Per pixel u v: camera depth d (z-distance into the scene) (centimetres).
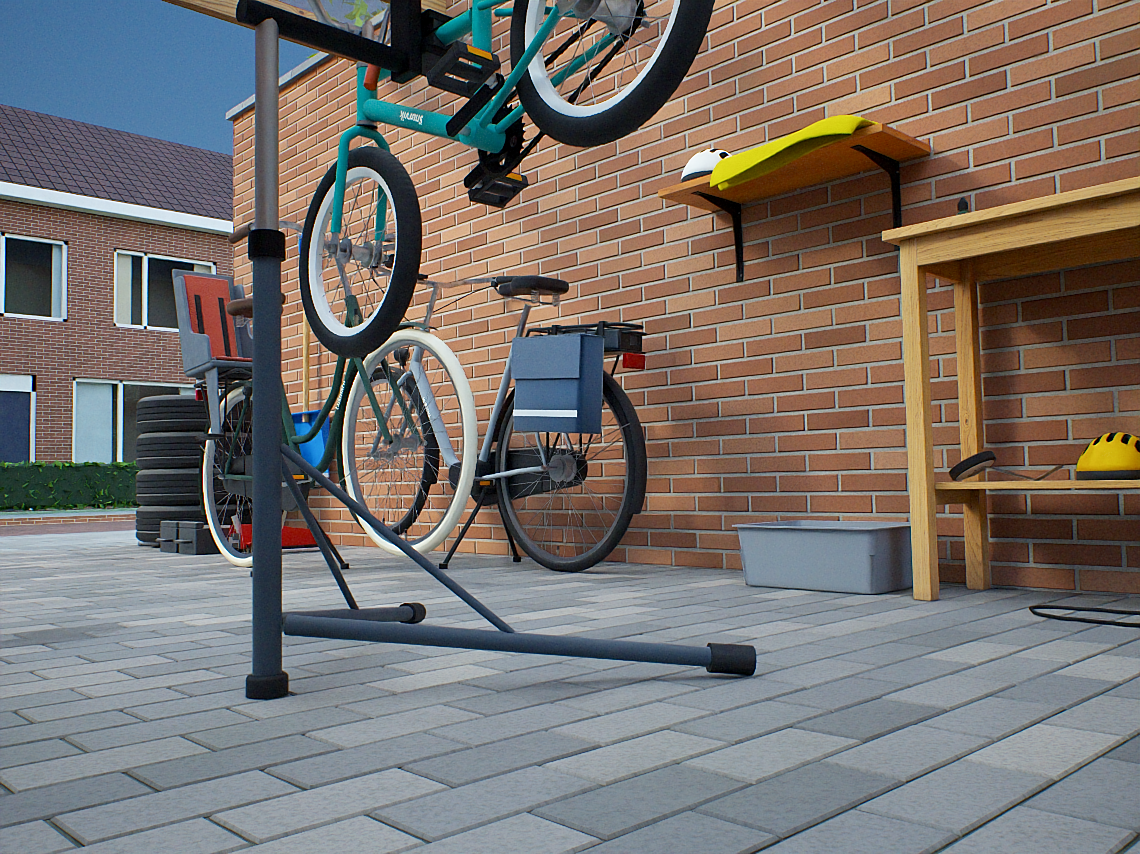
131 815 91.4
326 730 122.0
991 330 262.9
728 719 123.5
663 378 346.1
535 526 393.4
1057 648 168.4
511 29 151.3
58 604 265.1
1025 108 258.5
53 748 116.1
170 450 507.5
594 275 372.4
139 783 101.5
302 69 535.1
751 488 317.7
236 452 521.2
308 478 330.2
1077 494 246.4
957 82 272.1
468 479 278.5
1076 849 78.6
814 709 127.9
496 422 355.7
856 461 290.9
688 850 80.0
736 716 125.0
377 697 141.2
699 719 123.6
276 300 145.9
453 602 252.1
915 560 237.7
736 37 327.0
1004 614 210.5
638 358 311.1
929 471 237.8
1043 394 253.3
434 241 447.5
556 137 143.9
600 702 134.3
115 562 417.9
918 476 237.8
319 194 192.5
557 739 115.5
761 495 315.4
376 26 484.9
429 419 386.8
